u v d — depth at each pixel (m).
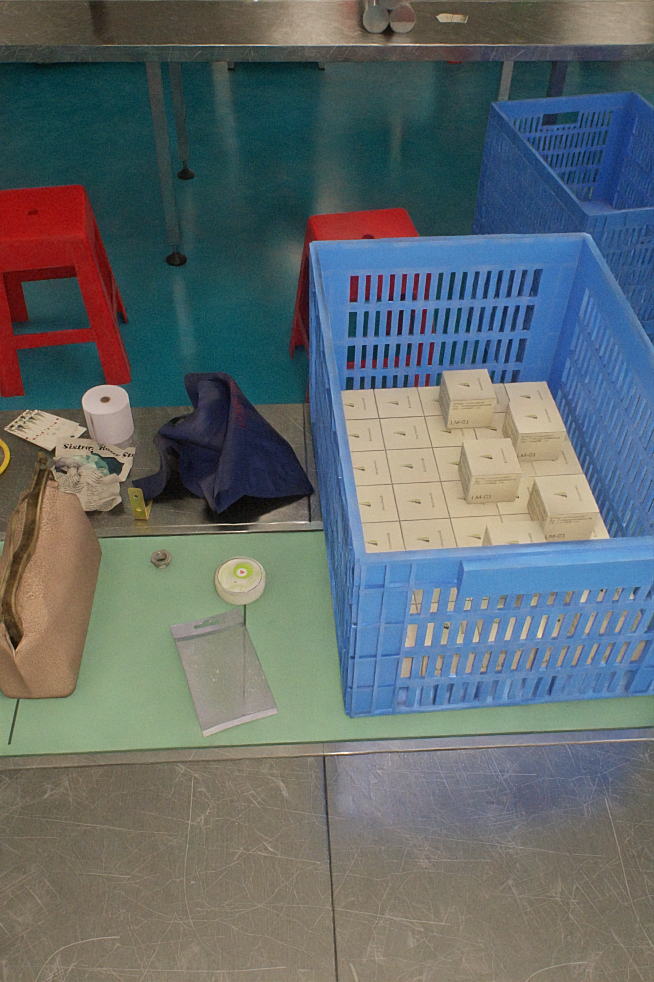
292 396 2.538
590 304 1.150
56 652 0.938
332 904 0.840
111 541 1.143
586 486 1.063
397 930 0.823
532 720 0.976
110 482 1.206
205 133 3.704
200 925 0.822
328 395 0.980
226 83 4.068
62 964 0.797
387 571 0.780
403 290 2.242
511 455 1.098
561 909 0.839
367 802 0.908
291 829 0.887
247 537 1.153
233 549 1.138
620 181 2.598
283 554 1.134
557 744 0.959
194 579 1.103
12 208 2.340
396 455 1.168
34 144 3.603
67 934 0.815
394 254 1.145
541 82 4.148
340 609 1.014
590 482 1.180
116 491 1.195
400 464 1.157
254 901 0.838
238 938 0.815
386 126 3.786
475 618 0.854
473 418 1.196
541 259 1.171
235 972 0.795
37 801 0.901
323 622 1.062
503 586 0.793
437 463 1.159
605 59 2.428
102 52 2.337
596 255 1.119
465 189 3.412
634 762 0.944
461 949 0.812
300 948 0.810
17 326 2.744
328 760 0.939
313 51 2.367
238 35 2.389
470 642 0.884
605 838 0.887
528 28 2.470
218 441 1.196
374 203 3.322
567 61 2.603
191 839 0.878
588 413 1.176
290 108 3.893
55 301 2.840
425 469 1.151
